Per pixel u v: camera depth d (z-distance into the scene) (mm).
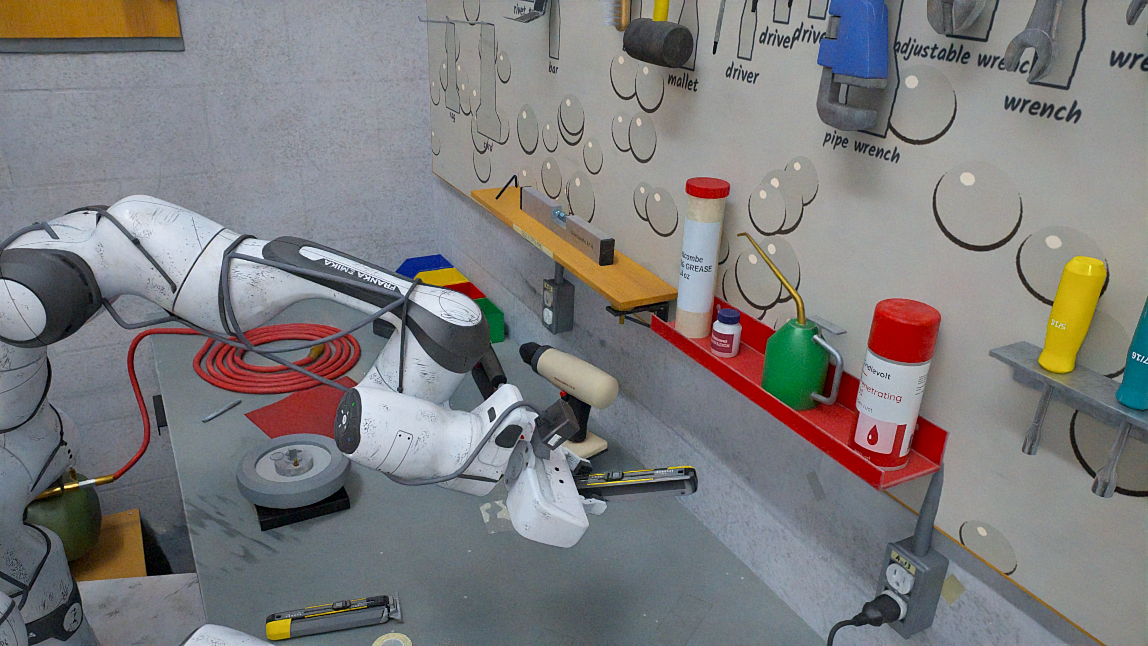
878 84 866
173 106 1954
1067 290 722
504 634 1166
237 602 1202
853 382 1015
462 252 2215
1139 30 679
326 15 2034
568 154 1559
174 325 2009
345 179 2208
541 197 1543
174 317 955
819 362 996
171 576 1398
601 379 1386
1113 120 707
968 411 881
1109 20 697
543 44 1572
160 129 1959
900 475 905
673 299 1300
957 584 961
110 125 1909
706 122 1184
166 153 1984
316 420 1647
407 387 944
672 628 1189
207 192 2060
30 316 853
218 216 2093
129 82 1894
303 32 2024
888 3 884
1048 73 713
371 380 944
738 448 1285
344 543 1325
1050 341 746
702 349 1125
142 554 2079
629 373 1542
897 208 917
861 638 1117
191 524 1352
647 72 1290
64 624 1146
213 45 1945
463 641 1152
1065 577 817
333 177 2191
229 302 892
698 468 1393
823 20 965
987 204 822
